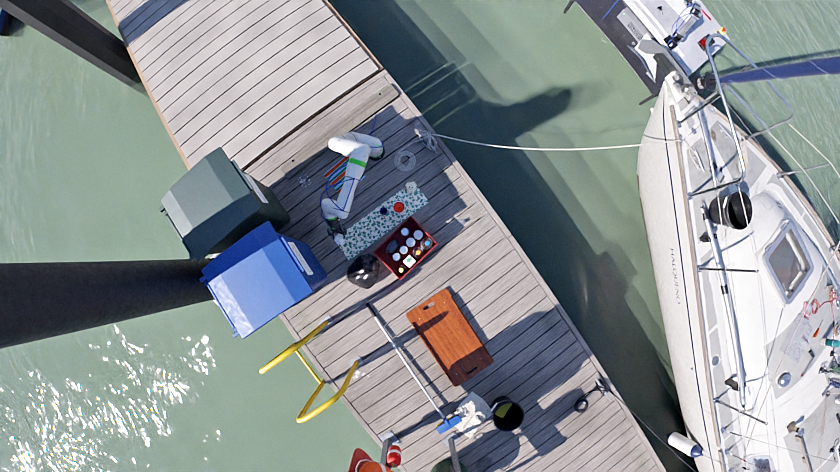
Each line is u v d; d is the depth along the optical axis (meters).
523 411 2.806
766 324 2.301
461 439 3.025
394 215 3.128
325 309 3.086
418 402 3.045
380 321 3.082
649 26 2.881
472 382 3.055
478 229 3.127
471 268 3.109
